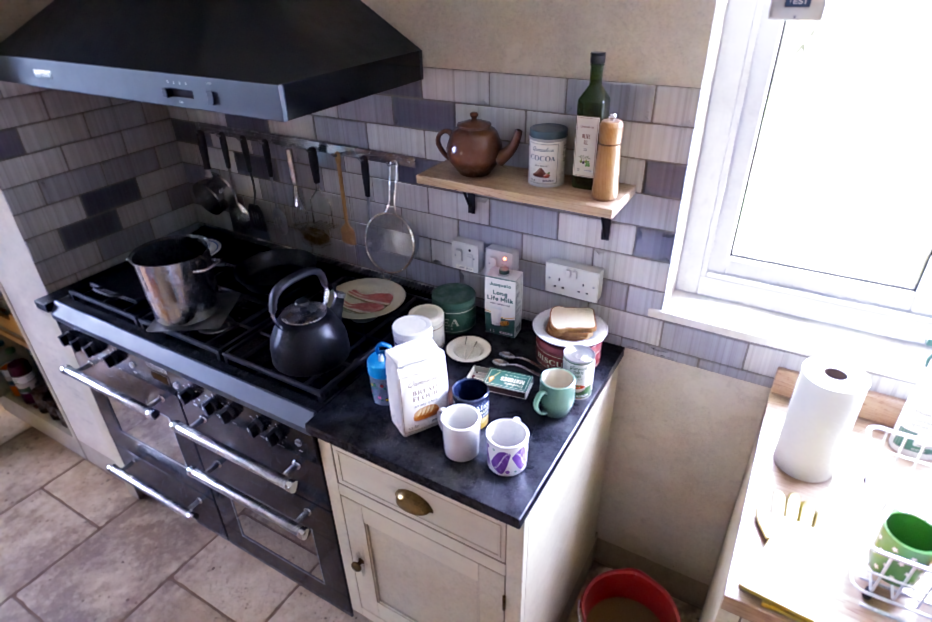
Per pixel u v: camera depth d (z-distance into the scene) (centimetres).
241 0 125.0
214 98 122.1
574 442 135.3
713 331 142.5
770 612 94.7
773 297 144.2
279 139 186.2
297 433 142.5
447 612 149.5
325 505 154.5
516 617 132.7
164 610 193.5
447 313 161.7
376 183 175.9
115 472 209.7
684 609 190.0
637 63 124.6
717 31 119.4
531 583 132.7
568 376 134.6
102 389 179.0
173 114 209.4
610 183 125.1
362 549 155.6
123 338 170.2
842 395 105.8
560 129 131.5
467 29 140.2
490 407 138.7
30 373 267.1
